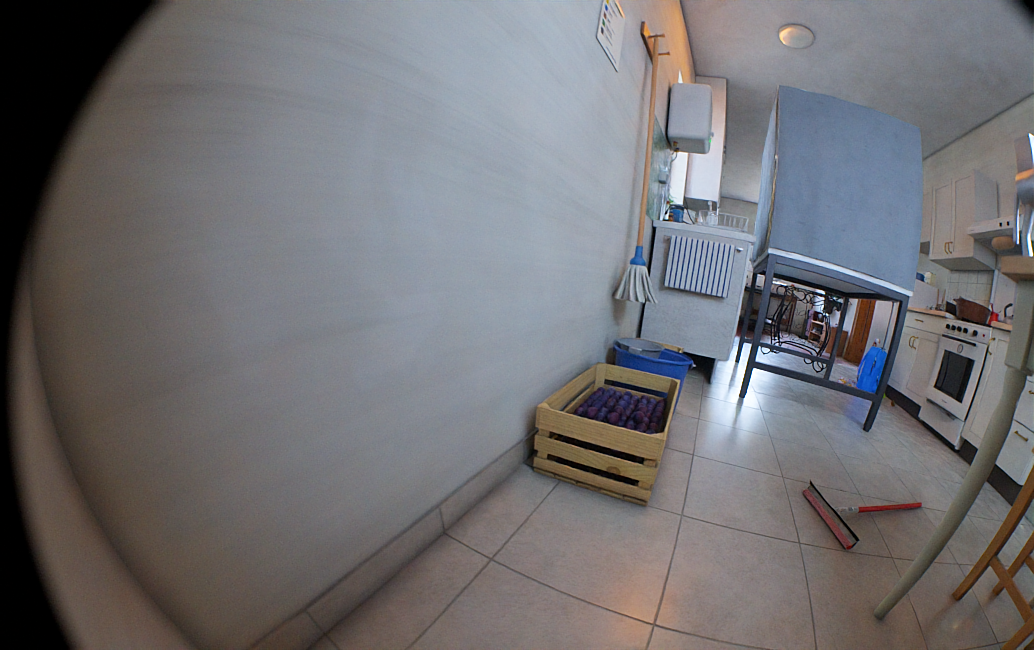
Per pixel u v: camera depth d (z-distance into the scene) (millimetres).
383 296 371
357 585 377
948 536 295
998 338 845
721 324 1716
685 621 461
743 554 621
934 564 475
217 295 164
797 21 1000
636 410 1032
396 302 395
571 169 731
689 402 1509
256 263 197
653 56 903
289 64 119
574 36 508
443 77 303
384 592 424
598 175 888
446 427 562
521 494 761
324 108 188
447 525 601
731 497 827
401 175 328
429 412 511
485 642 389
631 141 1073
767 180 1597
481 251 532
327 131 207
